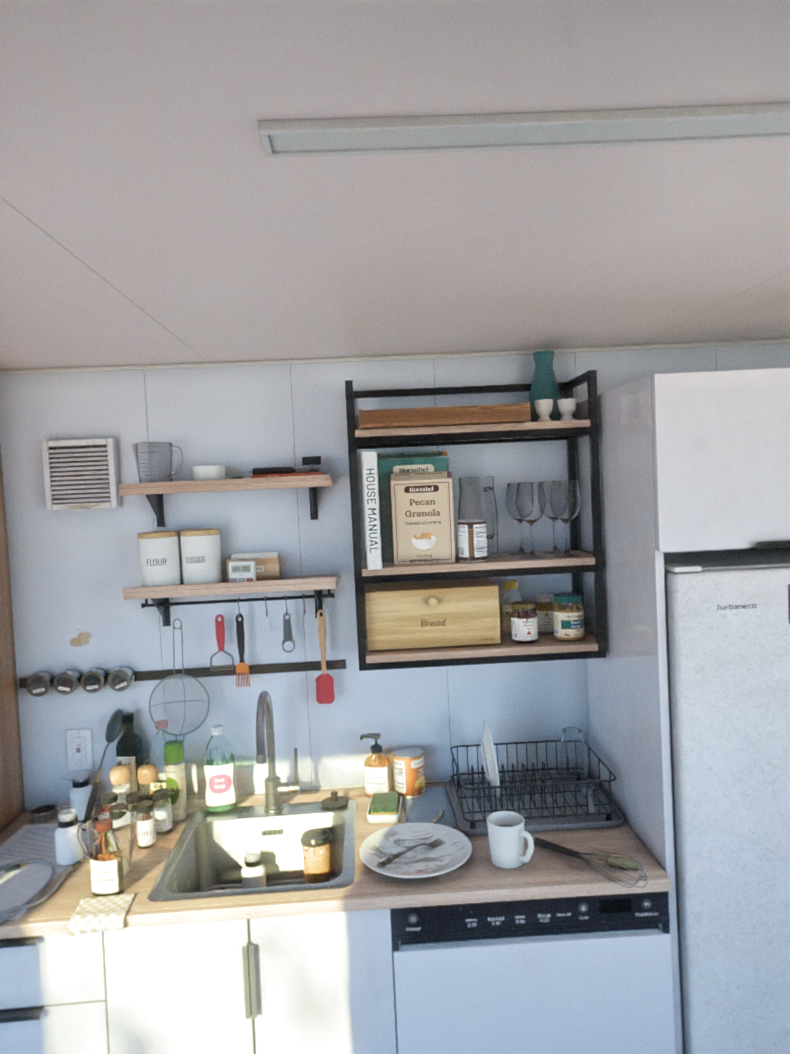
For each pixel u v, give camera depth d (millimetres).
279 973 1617
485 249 1203
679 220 1114
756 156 903
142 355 1970
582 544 2174
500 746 2207
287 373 2134
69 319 1547
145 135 777
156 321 1595
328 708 2182
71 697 2150
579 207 1038
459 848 1767
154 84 683
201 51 636
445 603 1982
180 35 614
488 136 795
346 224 1060
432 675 2190
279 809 2049
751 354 2185
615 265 1332
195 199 948
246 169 867
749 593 1614
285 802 2110
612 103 756
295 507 2152
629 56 674
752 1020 1656
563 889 1620
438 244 1167
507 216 1059
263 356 2060
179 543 2143
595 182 954
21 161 827
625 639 1847
